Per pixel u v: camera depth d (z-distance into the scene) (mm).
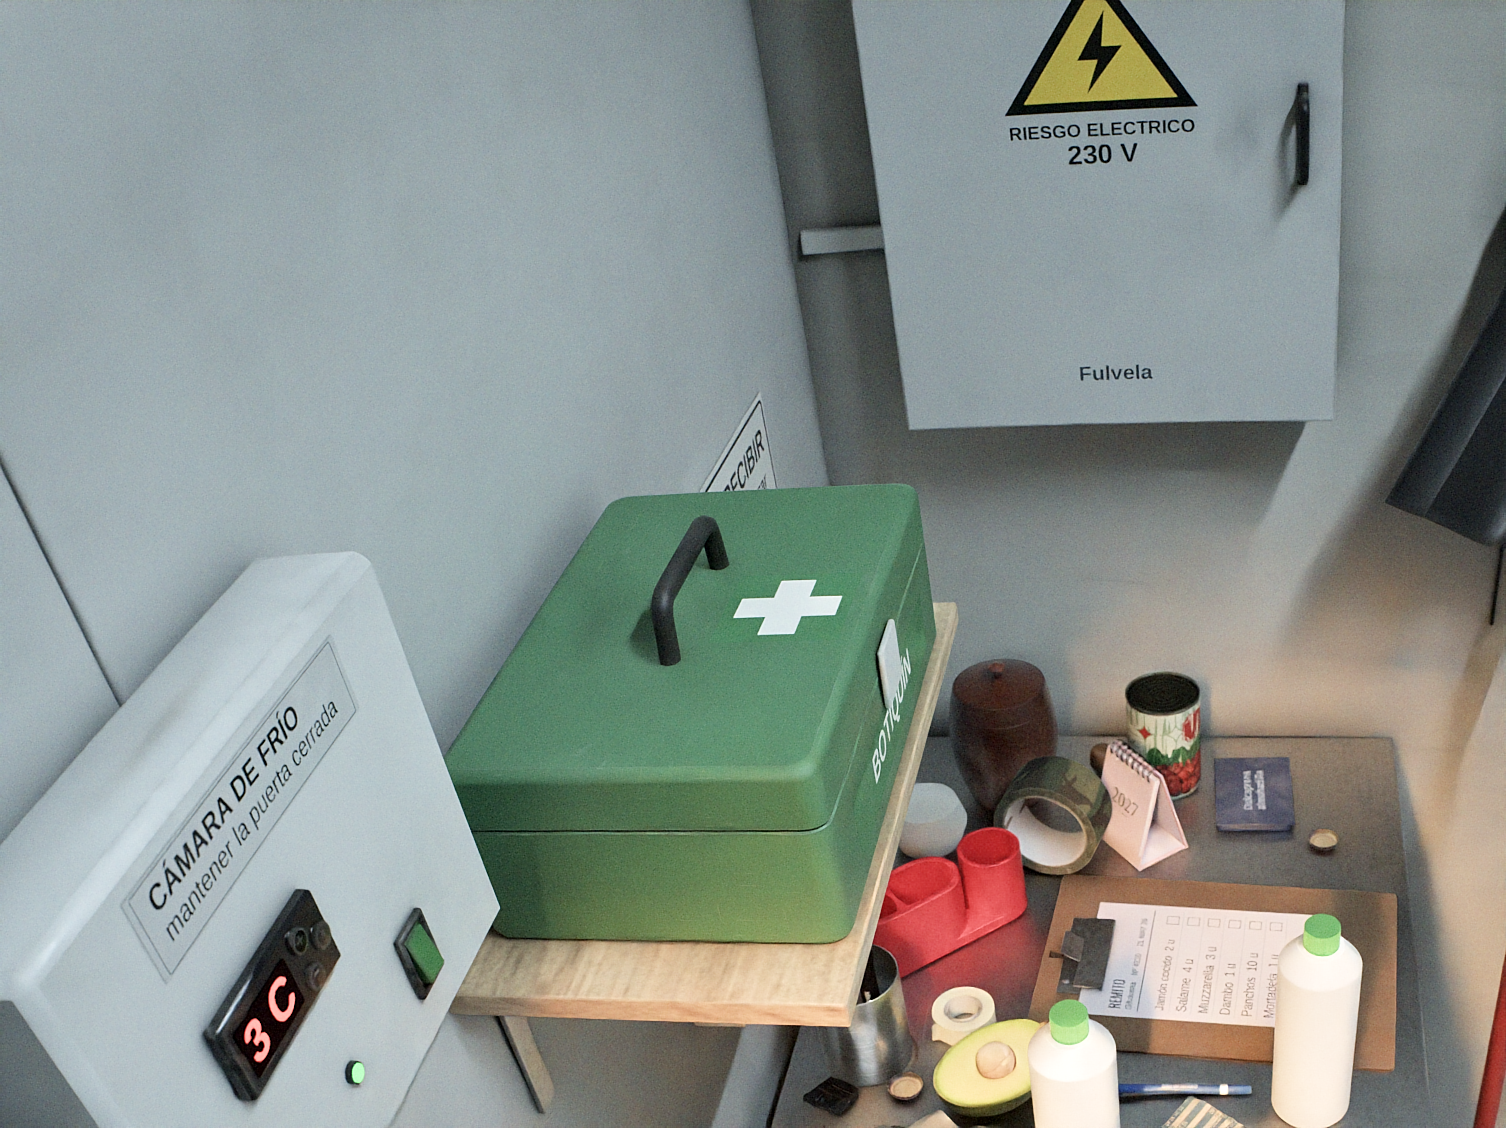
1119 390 1339
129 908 476
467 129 786
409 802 654
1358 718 1663
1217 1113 1279
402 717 646
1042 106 1180
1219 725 1694
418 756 660
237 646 564
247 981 531
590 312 959
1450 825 1742
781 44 1265
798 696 770
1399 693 1634
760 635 817
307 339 657
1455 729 1655
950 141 1208
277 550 645
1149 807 1483
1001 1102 1272
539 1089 913
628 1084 1064
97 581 534
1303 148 1147
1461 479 1289
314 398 666
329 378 677
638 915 798
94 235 519
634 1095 1076
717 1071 1251
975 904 1477
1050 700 1553
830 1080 1346
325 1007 592
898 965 1435
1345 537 1520
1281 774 1601
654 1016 789
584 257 945
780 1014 775
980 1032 1332
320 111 652
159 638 571
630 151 1008
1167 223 1232
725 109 1193
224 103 585
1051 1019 1109
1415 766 1695
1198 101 1162
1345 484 1481
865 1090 1349
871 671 825
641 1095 1089
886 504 916
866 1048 1319
